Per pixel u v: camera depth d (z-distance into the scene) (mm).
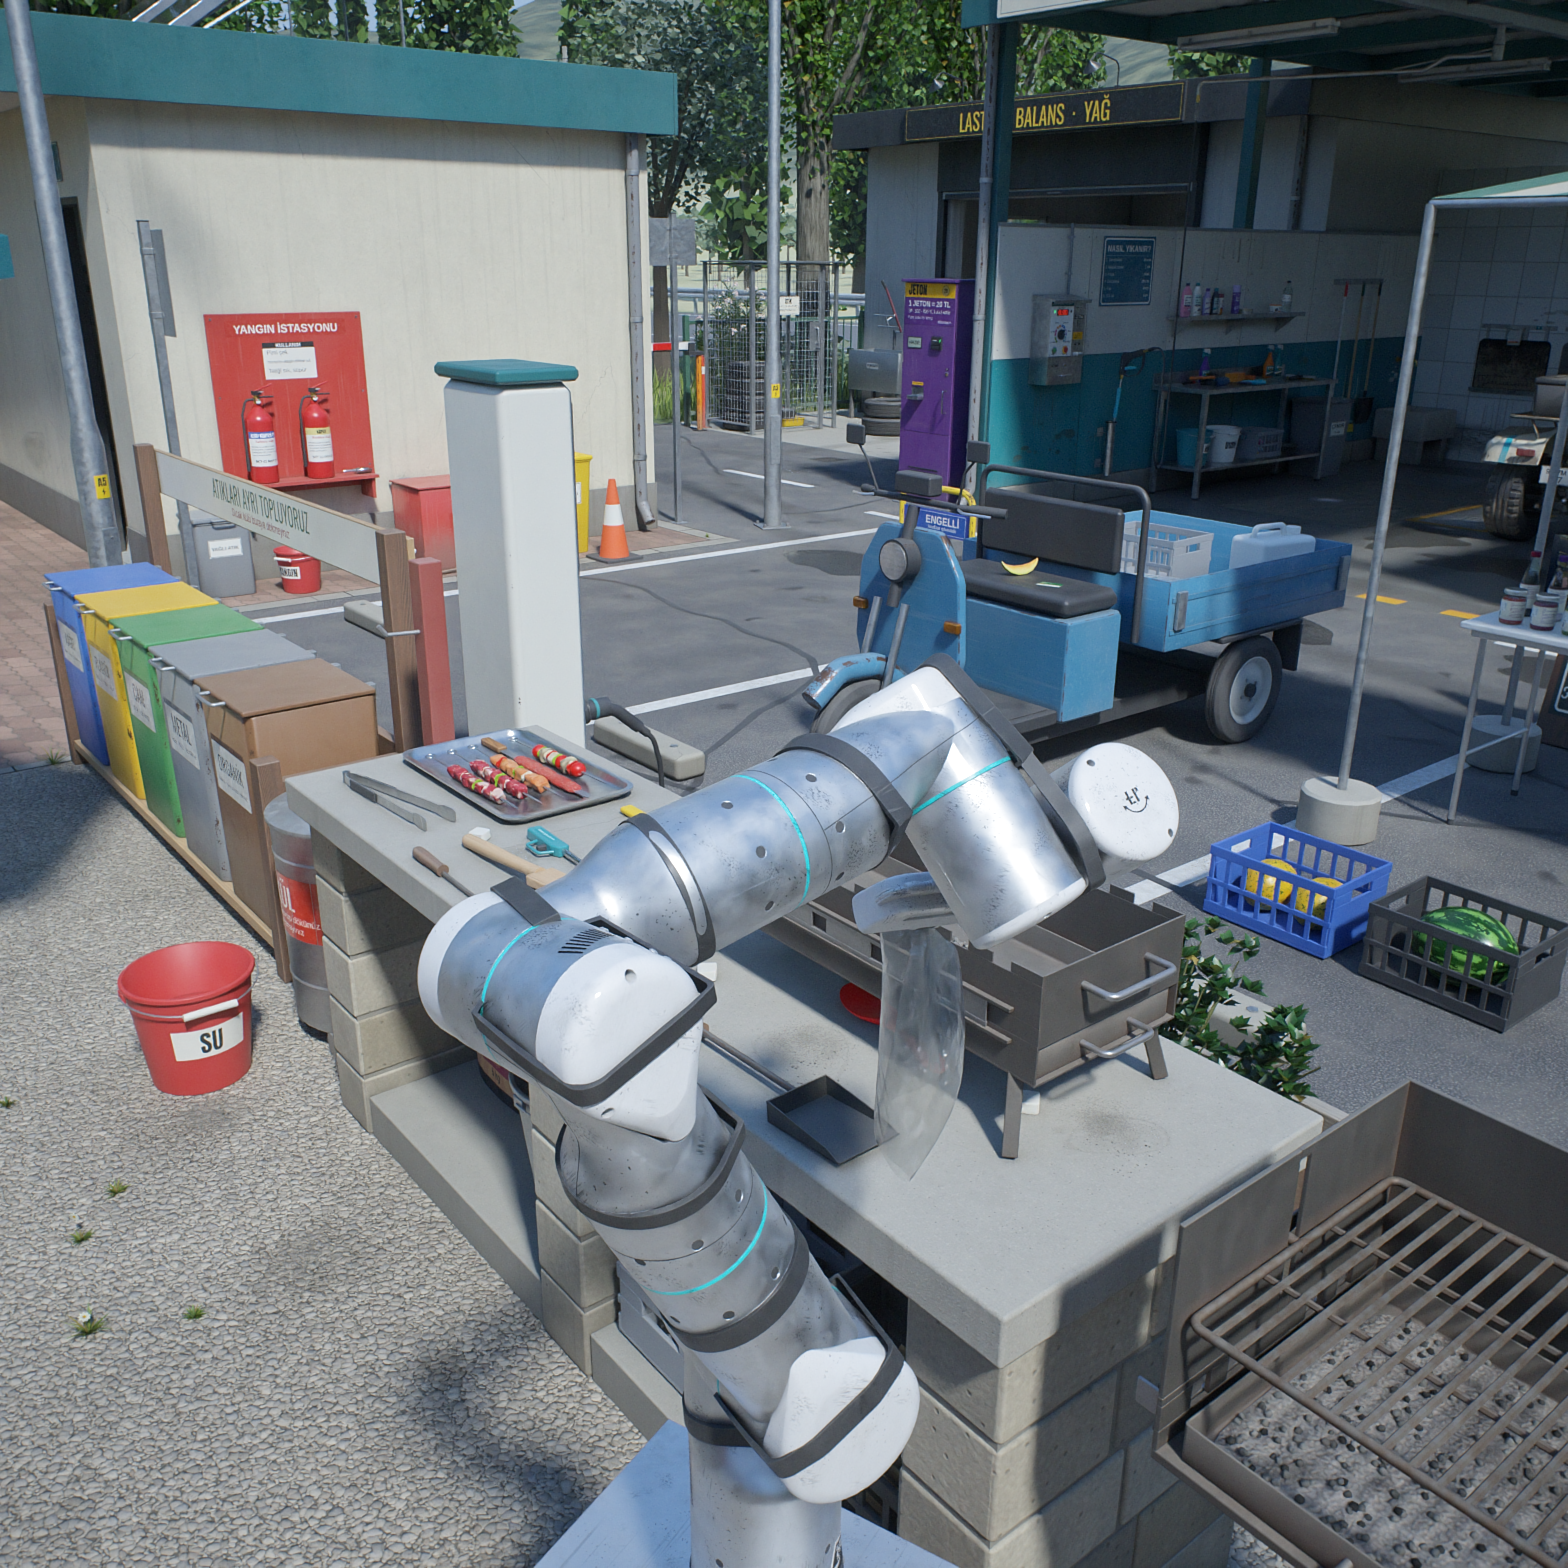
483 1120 3014
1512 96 13580
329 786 2915
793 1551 1104
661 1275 888
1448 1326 1512
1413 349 4249
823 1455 975
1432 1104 1500
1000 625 5247
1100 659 5153
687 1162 853
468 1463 2286
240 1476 2259
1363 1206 1528
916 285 10534
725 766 5394
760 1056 1946
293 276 8041
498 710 4183
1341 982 3819
